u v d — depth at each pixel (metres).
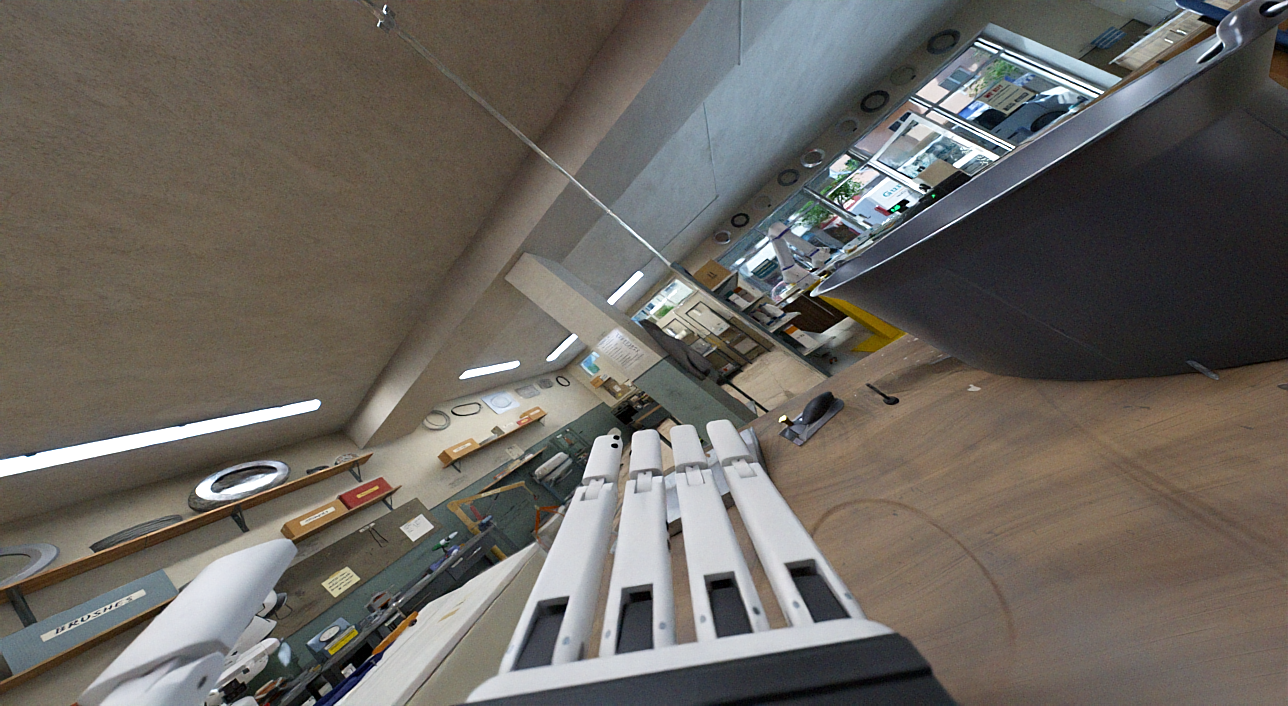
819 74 2.962
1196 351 0.166
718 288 1.951
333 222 1.380
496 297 2.169
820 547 0.234
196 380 1.613
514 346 3.989
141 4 0.721
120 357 1.307
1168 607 0.112
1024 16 3.573
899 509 0.219
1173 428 0.157
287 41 0.892
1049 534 0.152
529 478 3.847
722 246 5.233
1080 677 0.111
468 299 2.080
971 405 0.262
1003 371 0.258
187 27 0.780
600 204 1.720
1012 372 0.251
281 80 0.946
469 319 2.192
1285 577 0.102
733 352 5.508
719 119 2.561
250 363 1.731
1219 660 0.097
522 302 2.470
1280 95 0.131
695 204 3.752
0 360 1.084
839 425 0.372
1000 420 0.229
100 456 1.639
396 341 2.380
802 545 0.061
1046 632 0.125
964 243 0.182
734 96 2.424
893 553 0.194
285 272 1.433
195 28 0.788
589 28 1.361
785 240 2.271
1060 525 0.153
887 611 0.168
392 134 1.239
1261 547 0.110
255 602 0.060
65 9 0.675
